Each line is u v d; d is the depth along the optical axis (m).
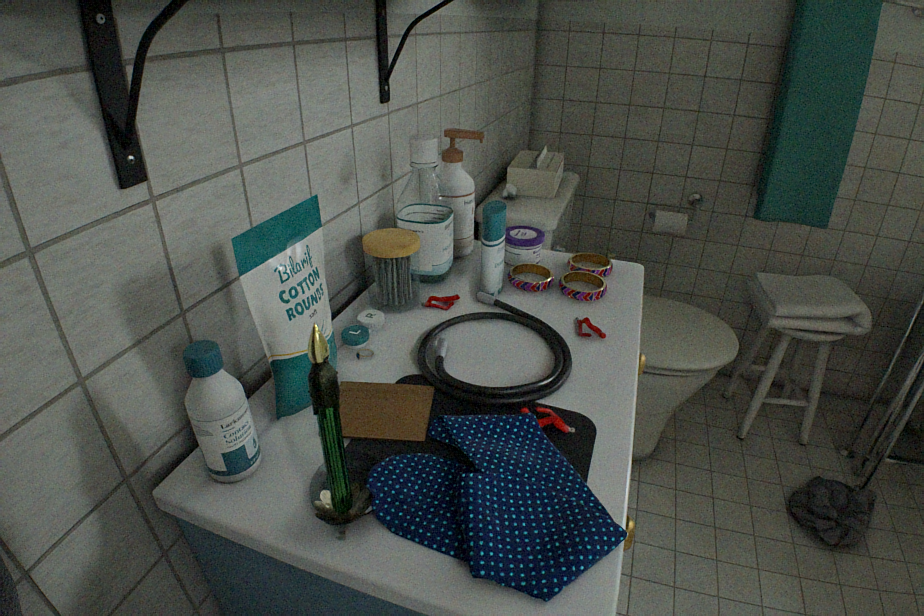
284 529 0.382
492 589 0.344
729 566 1.231
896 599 1.099
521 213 1.193
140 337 0.407
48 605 0.339
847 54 1.259
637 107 1.620
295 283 0.458
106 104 0.337
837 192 1.405
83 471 0.368
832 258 1.624
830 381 1.814
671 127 1.614
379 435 0.468
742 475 1.500
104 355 0.376
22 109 0.285
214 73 0.433
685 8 1.445
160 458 0.445
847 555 1.233
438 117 0.947
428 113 0.900
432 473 0.430
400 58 0.763
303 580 0.409
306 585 0.412
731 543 1.291
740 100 1.510
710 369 1.291
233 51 0.449
